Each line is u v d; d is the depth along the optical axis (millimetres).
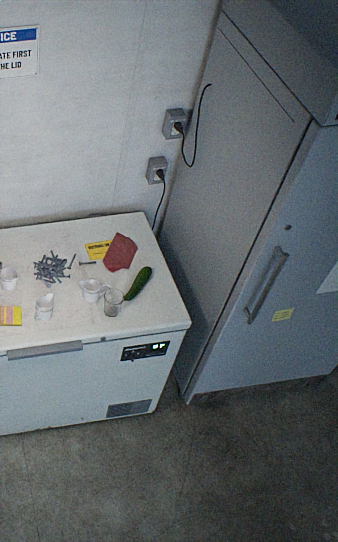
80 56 2128
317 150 1612
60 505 2653
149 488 2691
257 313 2126
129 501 2656
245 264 2055
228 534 2551
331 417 2893
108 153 2507
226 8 1959
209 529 2567
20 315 2297
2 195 2606
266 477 2708
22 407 2630
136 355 2404
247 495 2657
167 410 2944
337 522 2570
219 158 2147
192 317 2598
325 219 1856
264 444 2812
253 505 2628
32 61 2108
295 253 1975
